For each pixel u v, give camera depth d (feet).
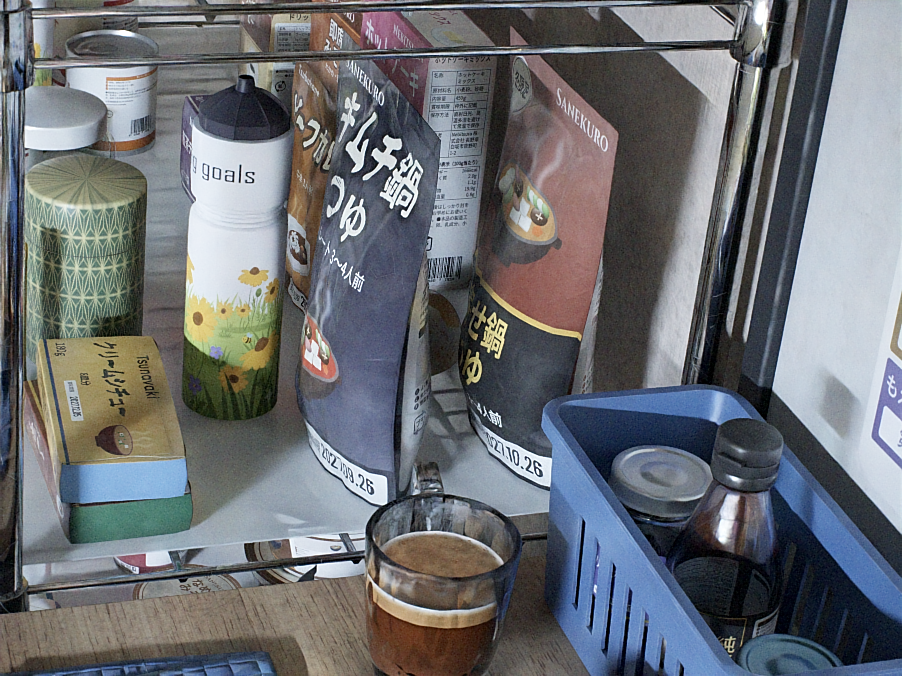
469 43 4.843
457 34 4.886
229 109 4.207
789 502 3.655
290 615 3.793
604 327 4.820
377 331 4.074
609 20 4.676
